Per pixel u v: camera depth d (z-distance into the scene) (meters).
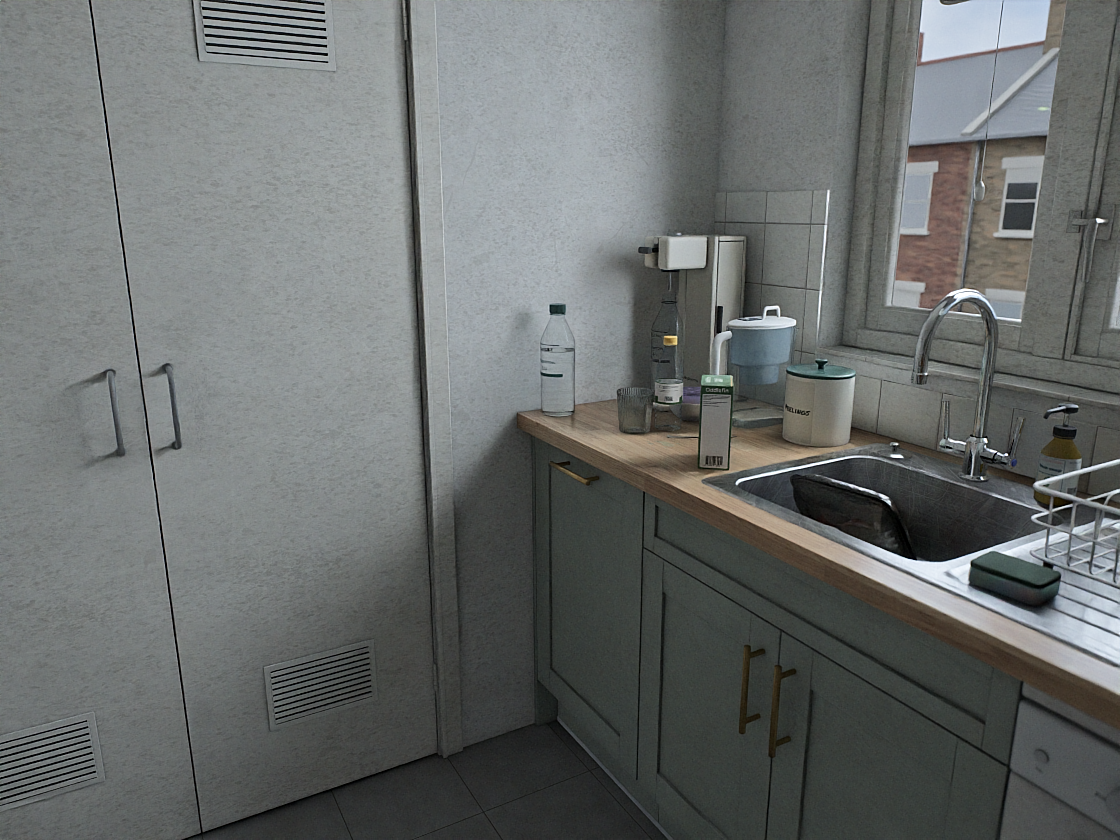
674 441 1.800
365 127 1.727
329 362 1.798
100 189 1.517
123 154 1.523
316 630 1.922
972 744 1.078
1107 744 0.910
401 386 1.893
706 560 1.533
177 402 1.663
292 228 1.699
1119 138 1.438
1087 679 0.892
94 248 1.533
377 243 1.793
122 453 1.596
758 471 1.587
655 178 2.110
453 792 2.035
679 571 1.600
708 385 1.567
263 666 1.877
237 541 1.785
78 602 1.653
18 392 1.523
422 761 2.149
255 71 1.601
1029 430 1.539
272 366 1.740
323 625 1.928
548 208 1.978
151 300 1.599
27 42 1.417
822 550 1.228
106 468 1.625
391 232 1.803
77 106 1.472
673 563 1.615
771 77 1.997
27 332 1.510
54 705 1.674
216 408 1.703
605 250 2.083
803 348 2.008
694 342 2.122
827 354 1.955
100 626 1.684
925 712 1.132
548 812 1.966
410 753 2.127
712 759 1.597
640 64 2.016
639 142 2.063
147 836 1.830
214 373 1.686
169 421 1.663
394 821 1.939
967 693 1.079
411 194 1.807
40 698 1.658
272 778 1.949
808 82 1.900
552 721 2.314
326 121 1.686
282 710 1.919
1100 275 1.494
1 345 1.494
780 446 1.761
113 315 1.573
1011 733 1.022
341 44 1.668
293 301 1.732
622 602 1.803
